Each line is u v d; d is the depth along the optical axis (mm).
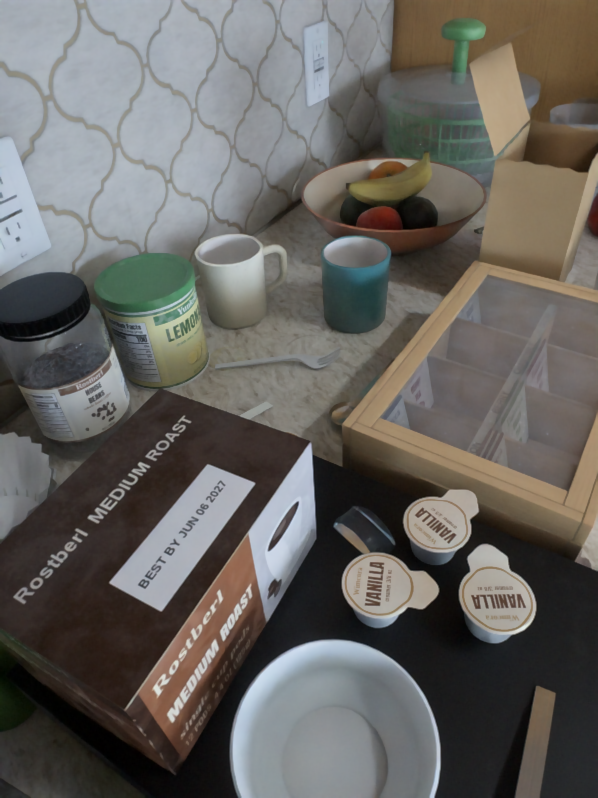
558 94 1008
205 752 299
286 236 897
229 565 276
